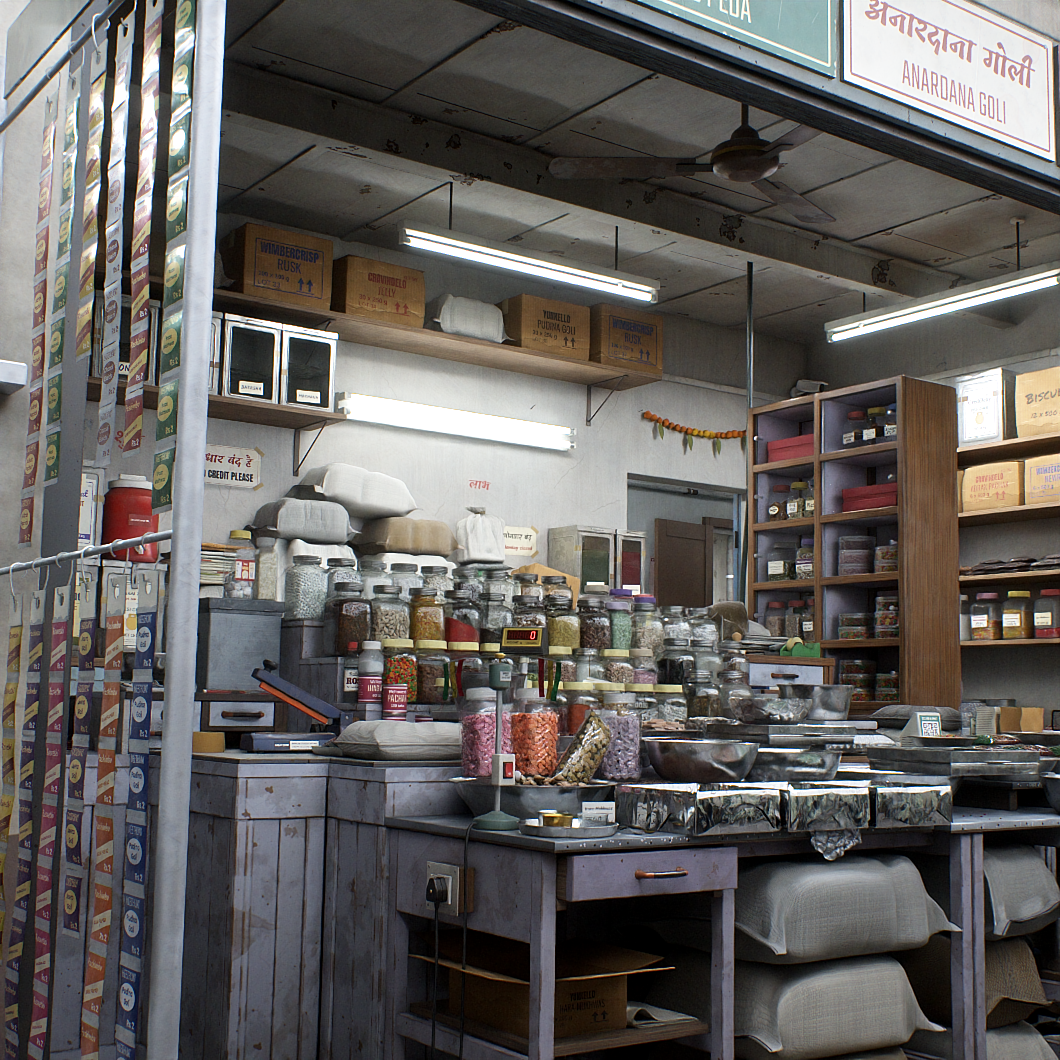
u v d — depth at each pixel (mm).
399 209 5762
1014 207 5643
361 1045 3054
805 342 7779
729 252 5720
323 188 5567
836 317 7264
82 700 1358
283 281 5659
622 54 2611
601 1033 2743
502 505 6543
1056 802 3457
